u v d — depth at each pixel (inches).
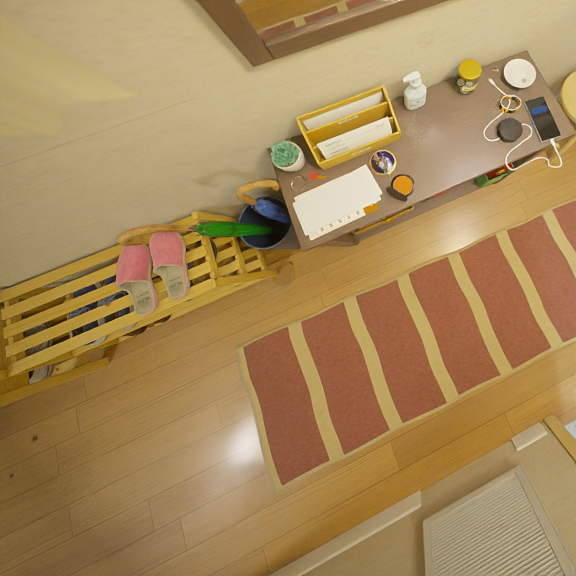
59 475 53.31
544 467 48.26
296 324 60.25
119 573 50.37
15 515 51.76
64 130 22.70
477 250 64.97
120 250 44.33
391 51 30.29
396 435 56.46
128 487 53.22
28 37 16.23
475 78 35.59
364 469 55.00
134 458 54.27
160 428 55.50
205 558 51.21
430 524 45.10
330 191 35.24
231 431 55.75
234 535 52.08
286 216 47.75
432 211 67.01
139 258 42.40
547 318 62.17
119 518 52.13
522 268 64.48
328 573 46.87
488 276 63.85
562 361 60.47
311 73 28.34
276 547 51.88
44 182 26.90
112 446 54.59
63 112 21.25
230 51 22.39
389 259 64.19
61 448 54.27
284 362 58.64
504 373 59.34
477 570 36.58
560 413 58.23
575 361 60.55
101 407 55.99
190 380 57.53
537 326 61.71
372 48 28.68
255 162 39.86
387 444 56.06
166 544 51.49
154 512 52.49
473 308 62.20
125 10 17.00
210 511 52.78
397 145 37.30
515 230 66.30
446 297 62.55
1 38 15.77
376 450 55.78
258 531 52.33
